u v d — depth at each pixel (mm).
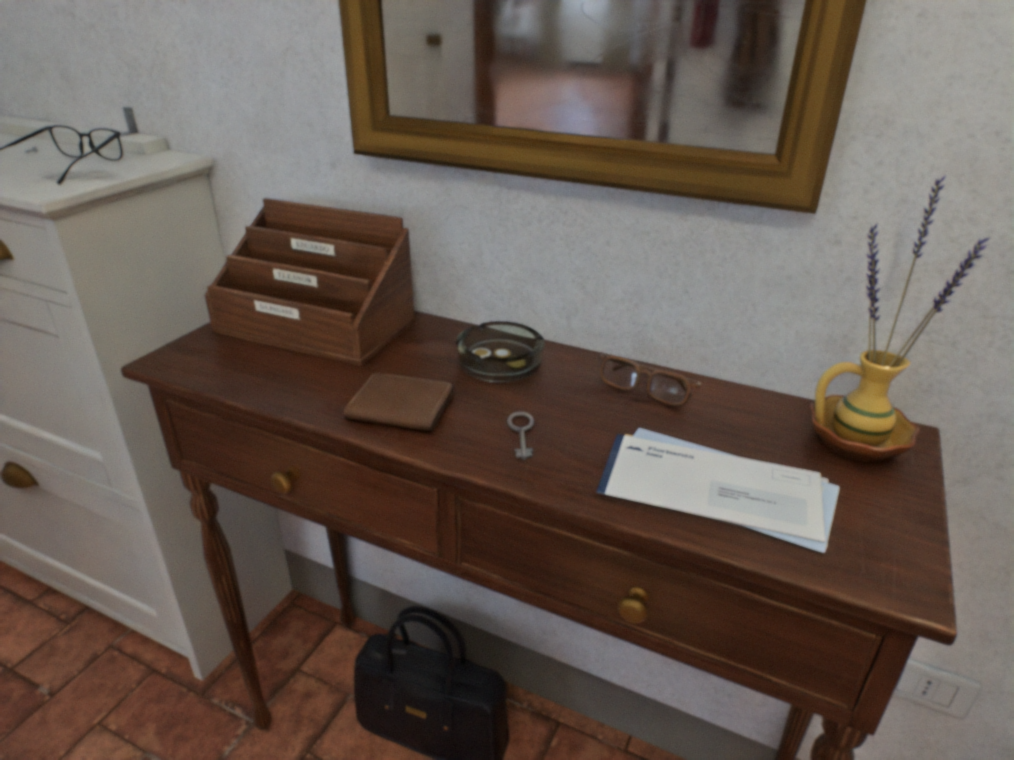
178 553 1324
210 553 1128
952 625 586
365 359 967
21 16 1217
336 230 1046
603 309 973
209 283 1244
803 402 886
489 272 1029
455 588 1406
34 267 1047
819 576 632
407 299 1042
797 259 829
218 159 1164
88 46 1179
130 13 1107
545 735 1369
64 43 1200
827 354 864
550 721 1394
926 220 677
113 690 1449
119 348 1110
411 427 821
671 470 758
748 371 920
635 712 1332
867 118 734
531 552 791
